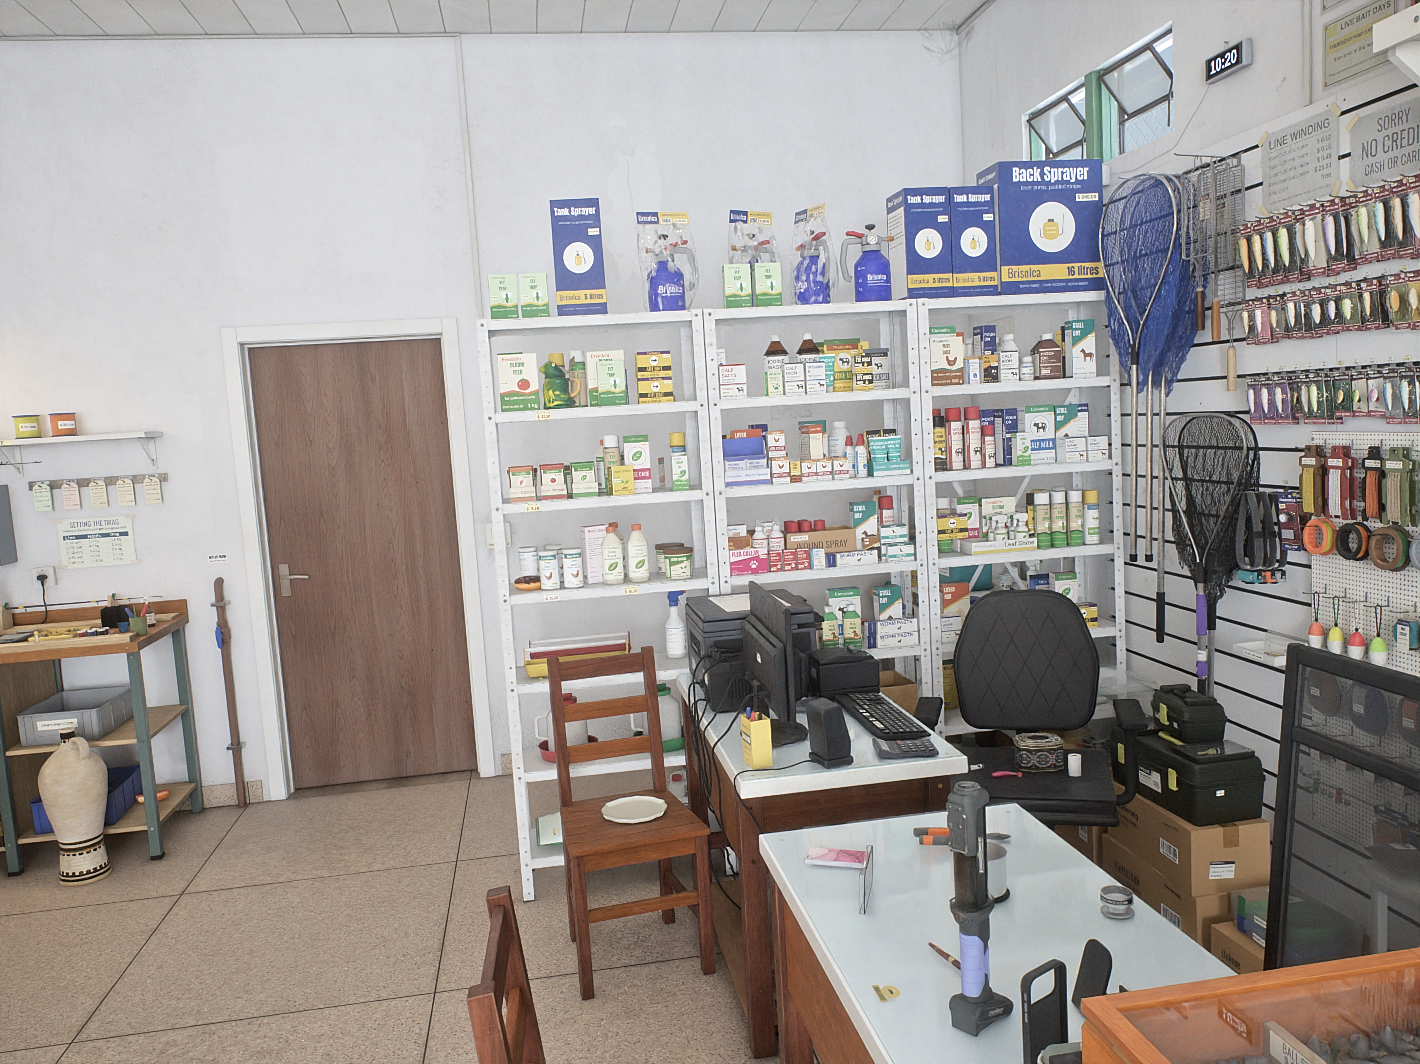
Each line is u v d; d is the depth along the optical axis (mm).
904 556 3940
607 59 5009
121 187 4737
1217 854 3081
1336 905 1714
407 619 5212
